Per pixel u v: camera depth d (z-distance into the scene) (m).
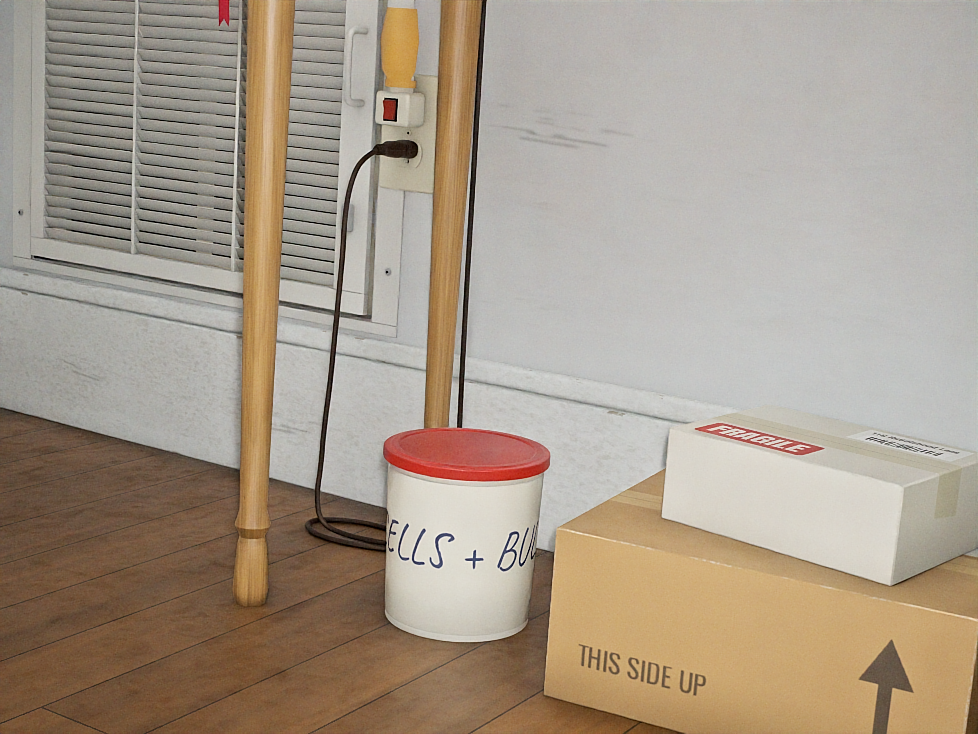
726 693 1.078
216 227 1.675
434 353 1.468
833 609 1.032
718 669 1.078
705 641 1.079
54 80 1.779
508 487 1.219
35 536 1.427
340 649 1.210
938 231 1.254
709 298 1.373
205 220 1.677
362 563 1.413
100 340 1.778
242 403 1.258
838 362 1.316
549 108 1.436
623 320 1.423
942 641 1.000
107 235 1.771
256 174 1.212
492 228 1.488
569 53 1.416
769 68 1.314
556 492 1.467
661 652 1.097
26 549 1.391
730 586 1.064
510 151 1.465
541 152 1.447
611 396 1.427
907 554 1.050
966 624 0.991
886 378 1.295
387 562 1.272
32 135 1.807
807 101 1.300
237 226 1.655
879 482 1.037
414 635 1.248
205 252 1.724
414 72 1.480
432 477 1.212
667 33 1.361
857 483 1.048
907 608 1.008
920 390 1.280
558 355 1.467
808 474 1.073
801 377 1.336
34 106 1.798
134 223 1.737
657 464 1.404
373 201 1.587
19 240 1.853
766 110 1.320
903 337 1.282
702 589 1.075
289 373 1.629
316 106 1.577
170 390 1.728
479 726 1.088
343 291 1.586
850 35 1.272
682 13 1.350
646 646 1.102
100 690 1.106
